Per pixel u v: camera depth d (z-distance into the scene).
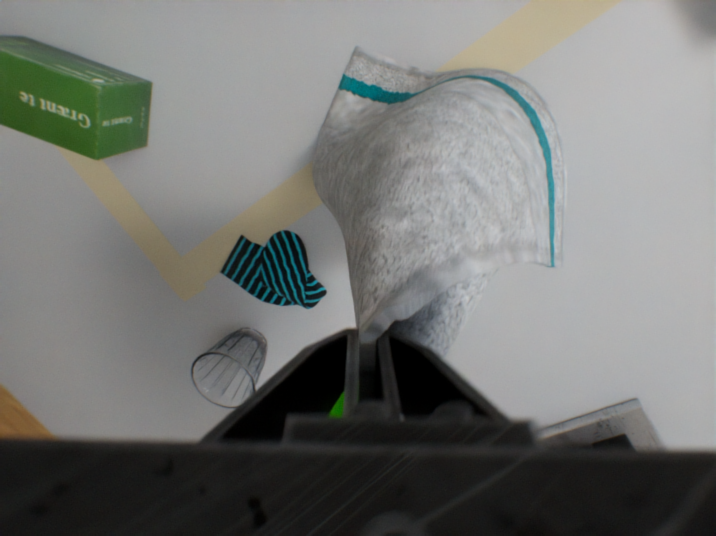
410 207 0.142
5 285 0.562
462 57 0.352
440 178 0.154
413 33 0.353
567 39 0.333
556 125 0.260
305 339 0.499
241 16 0.374
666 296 0.396
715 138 0.339
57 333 0.578
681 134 0.343
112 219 0.486
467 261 0.130
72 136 0.374
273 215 0.444
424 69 0.354
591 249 0.393
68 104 0.362
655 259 0.385
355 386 0.074
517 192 0.188
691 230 0.370
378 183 0.165
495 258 0.146
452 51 0.352
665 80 0.331
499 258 0.148
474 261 0.133
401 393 0.103
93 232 0.499
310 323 0.488
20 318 0.581
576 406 0.462
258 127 0.410
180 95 0.413
